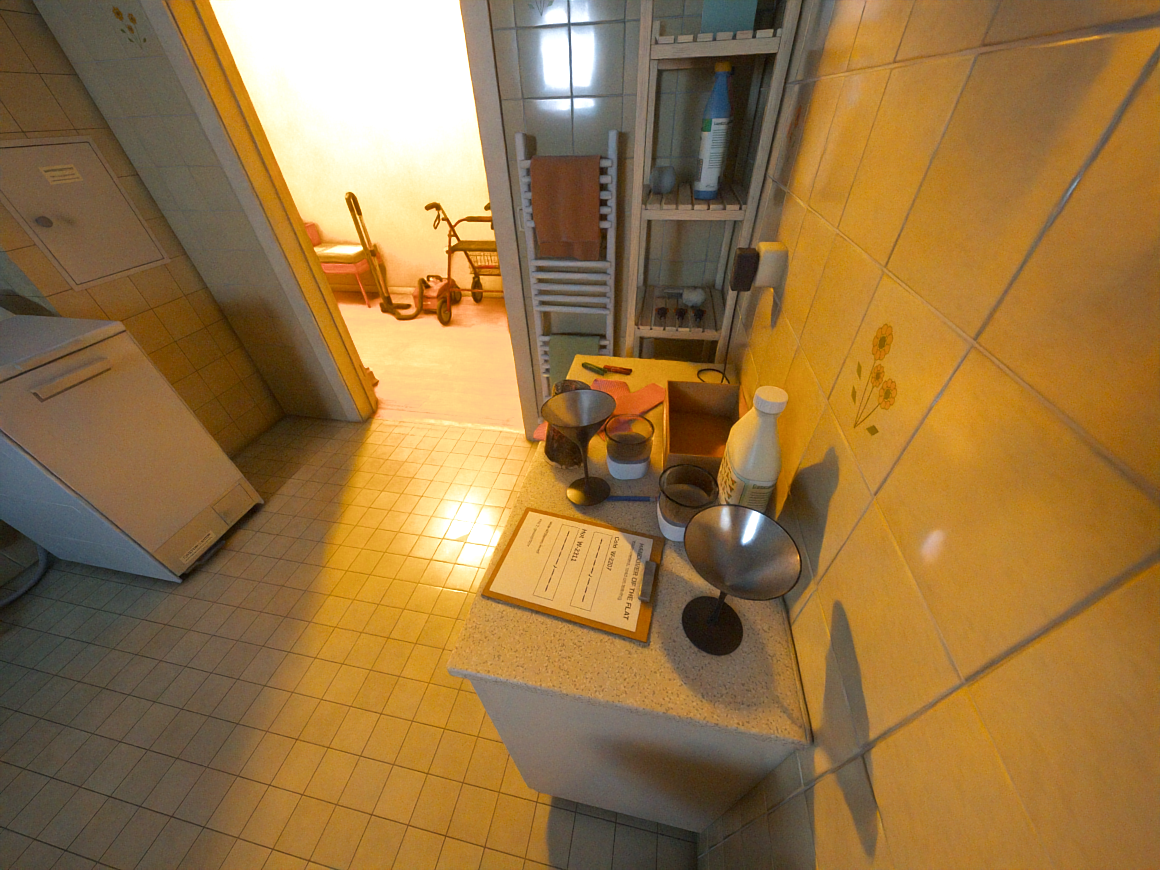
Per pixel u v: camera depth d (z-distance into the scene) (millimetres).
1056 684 192
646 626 522
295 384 2181
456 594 1444
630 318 1182
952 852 240
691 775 615
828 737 397
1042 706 197
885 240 382
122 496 1285
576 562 598
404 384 2573
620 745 586
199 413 1898
